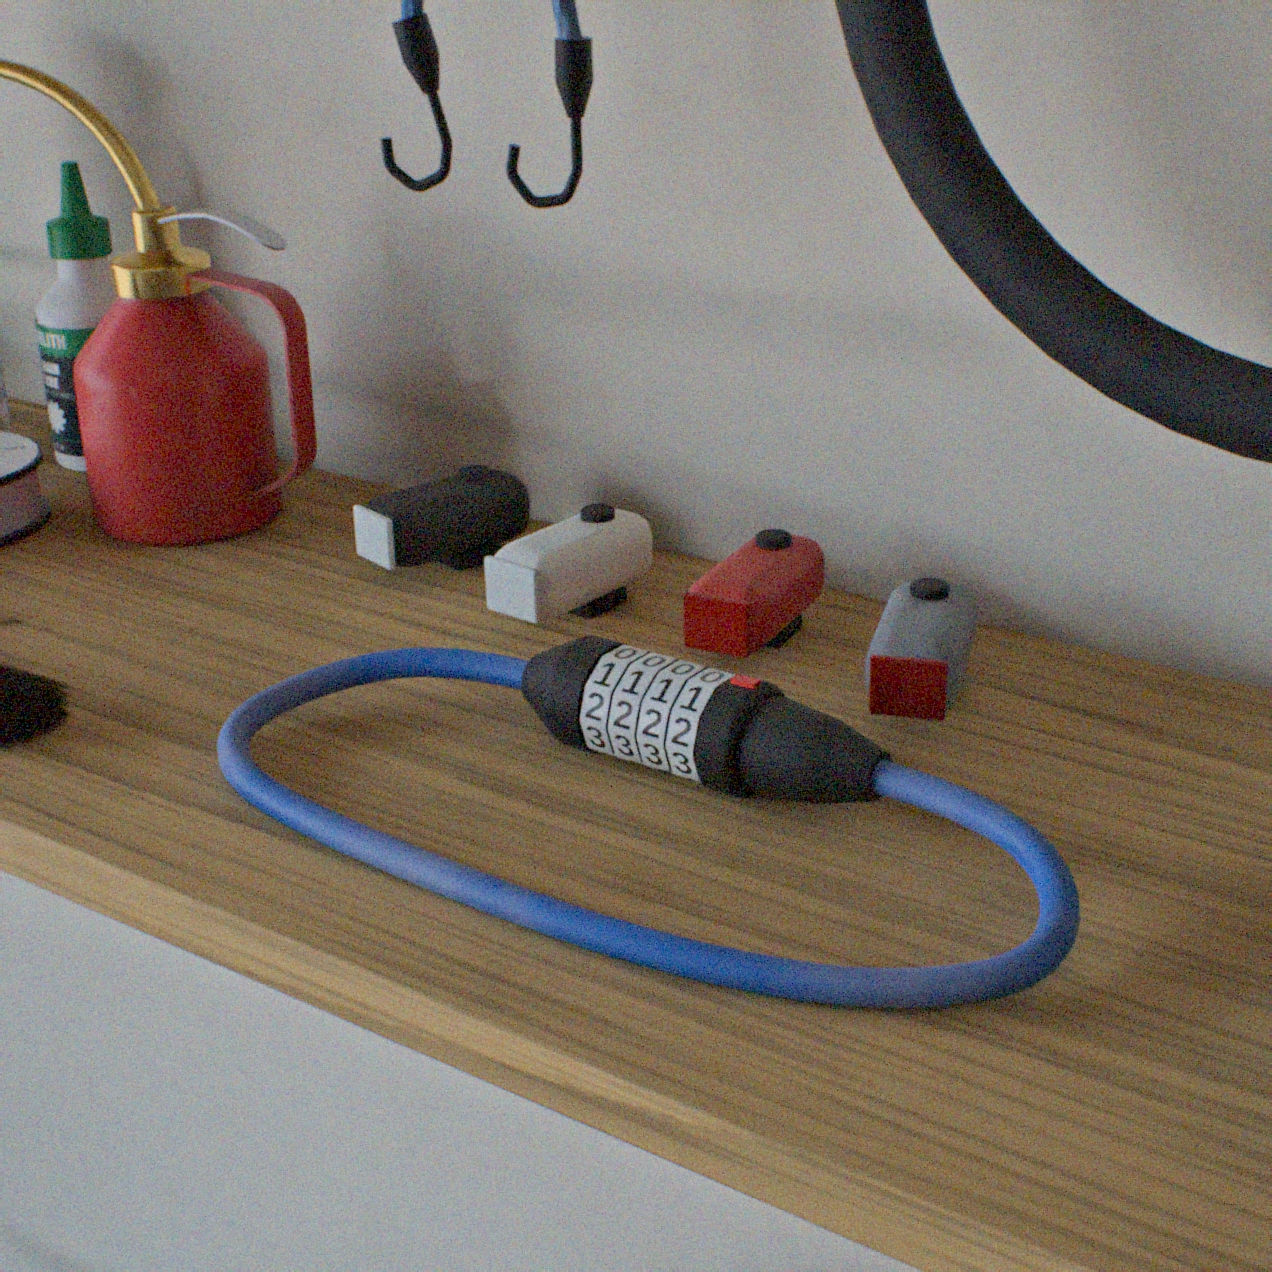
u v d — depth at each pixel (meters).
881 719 0.655
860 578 0.756
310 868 0.572
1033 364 0.684
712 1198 0.919
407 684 0.688
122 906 0.578
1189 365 0.579
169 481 0.804
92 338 0.810
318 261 0.869
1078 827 0.585
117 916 0.582
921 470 0.724
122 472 0.806
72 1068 1.220
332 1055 1.057
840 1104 0.465
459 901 0.549
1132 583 0.689
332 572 0.788
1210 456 0.657
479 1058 0.505
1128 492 0.679
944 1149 0.449
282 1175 1.123
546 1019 0.500
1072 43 0.638
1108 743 0.635
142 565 0.800
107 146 0.793
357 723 0.660
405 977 0.519
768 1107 0.465
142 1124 1.194
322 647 0.720
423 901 0.554
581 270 0.785
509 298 0.812
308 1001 0.540
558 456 0.824
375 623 0.739
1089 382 0.601
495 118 0.785
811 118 0.703
